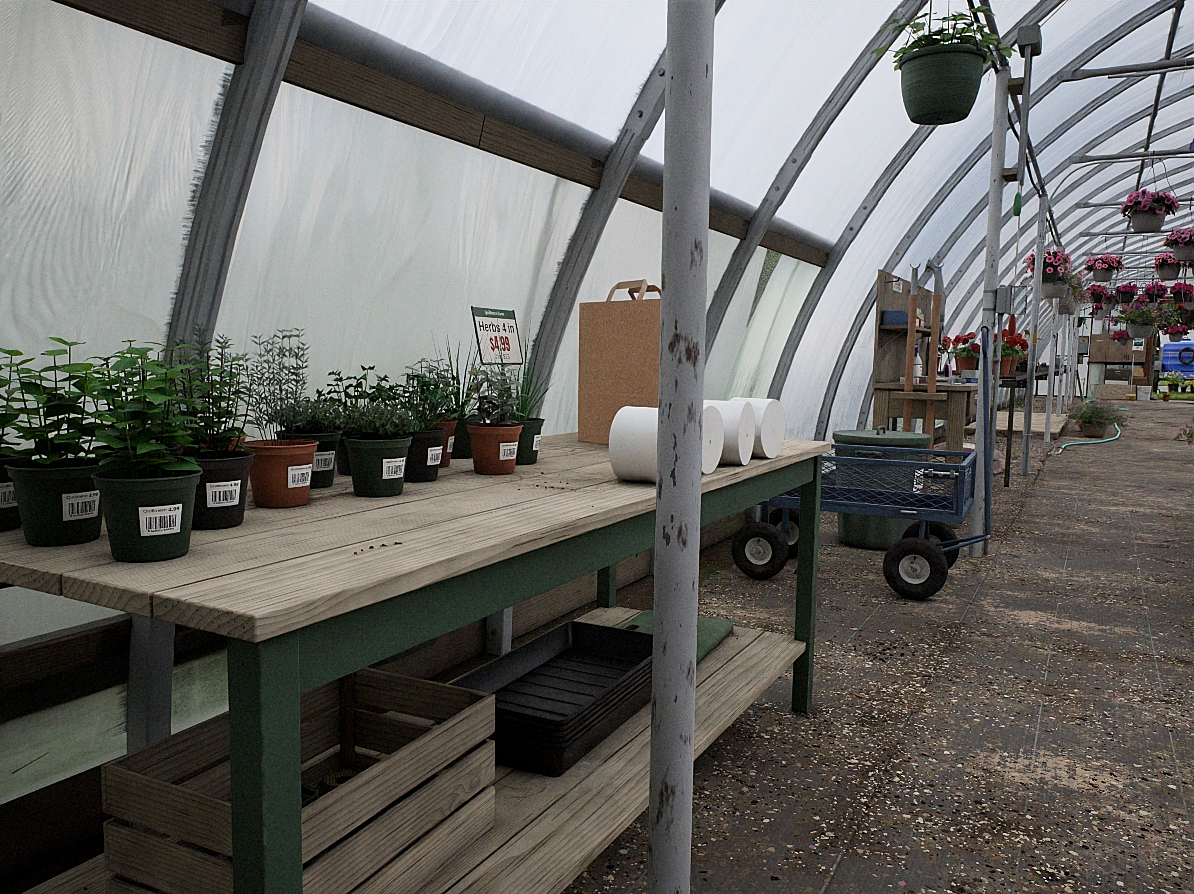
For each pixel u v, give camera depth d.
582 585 3.417
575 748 1.661
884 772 2.121
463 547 1.038
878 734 2.323
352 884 1.154
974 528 4.432
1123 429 13.097
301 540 1.062
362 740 1.562
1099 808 1.966
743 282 3.899
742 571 3.943
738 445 1.806
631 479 1.587
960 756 2.209
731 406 1.833
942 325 6.566
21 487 0.996
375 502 1.336
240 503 1.137
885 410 5.302
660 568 1.201
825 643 3.062
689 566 1.194
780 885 1.656
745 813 1.915
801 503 2.408
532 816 1.495
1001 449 9.854
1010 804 1.976
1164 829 1.883
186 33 1.393
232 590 0.839
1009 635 3.188
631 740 1.805
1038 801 1.992
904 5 3.263
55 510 1.001
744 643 2.412
